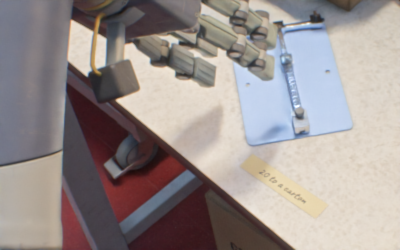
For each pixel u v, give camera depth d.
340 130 0.786
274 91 0.820
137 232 1.664
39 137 0.478
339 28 0.869
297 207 0.739
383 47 0.848
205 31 0.631
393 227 0.721
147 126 0.807
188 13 0.600
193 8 0.605
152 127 0.805
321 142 0.781
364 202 0.738
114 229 1.599
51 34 0.491
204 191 1.853
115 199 1.856
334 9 0.886
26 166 0.470
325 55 0.845
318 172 0.761
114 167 1.856
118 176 1.847
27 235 0.463
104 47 0.874
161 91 0.832
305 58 0.844
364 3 0.888
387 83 0.819
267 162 0.771
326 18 0.879
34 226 0.467
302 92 0.817
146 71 0.850
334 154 0.772
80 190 1.457
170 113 0.814
